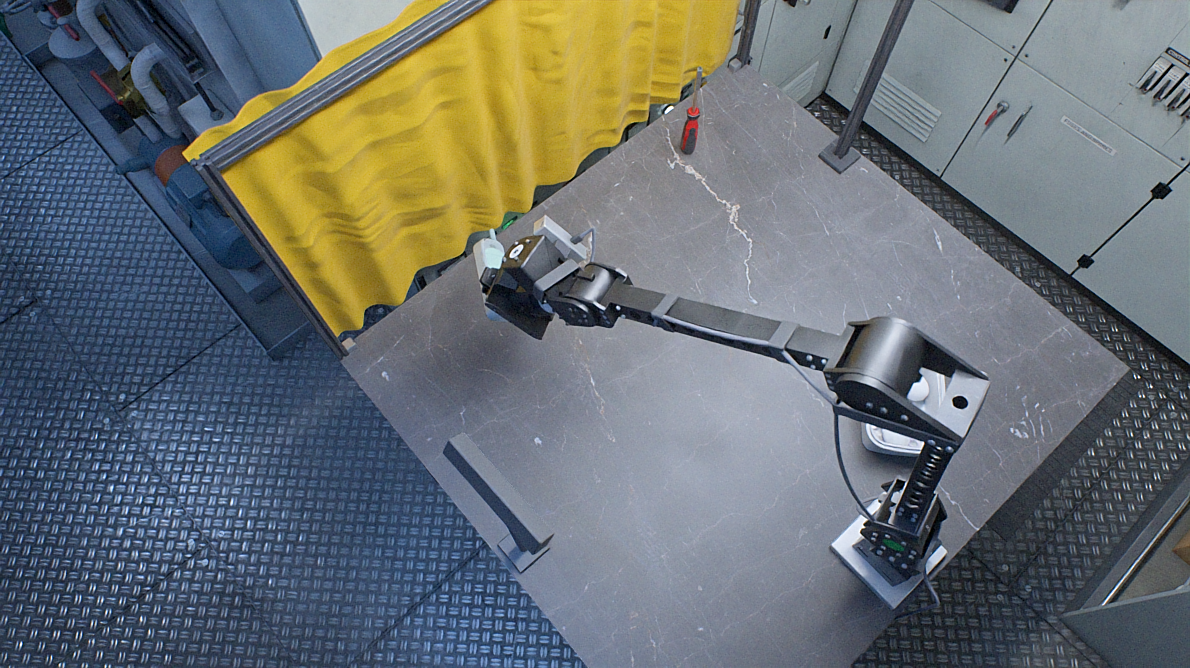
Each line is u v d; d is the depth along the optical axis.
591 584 1.263
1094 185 2.049
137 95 1.746
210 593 2.047
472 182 1.396
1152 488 2.123
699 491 1.322
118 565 2.080
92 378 2.300
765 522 1.299
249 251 2.234
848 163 1.573
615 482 1.330
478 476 0.954
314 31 1.047
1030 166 2.161
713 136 1.620
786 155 1.598
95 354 2.330
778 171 1.582
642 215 1.545
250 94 1.568
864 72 2.400
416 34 1.005
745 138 1.617
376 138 1.162
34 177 2.593
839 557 1.273
